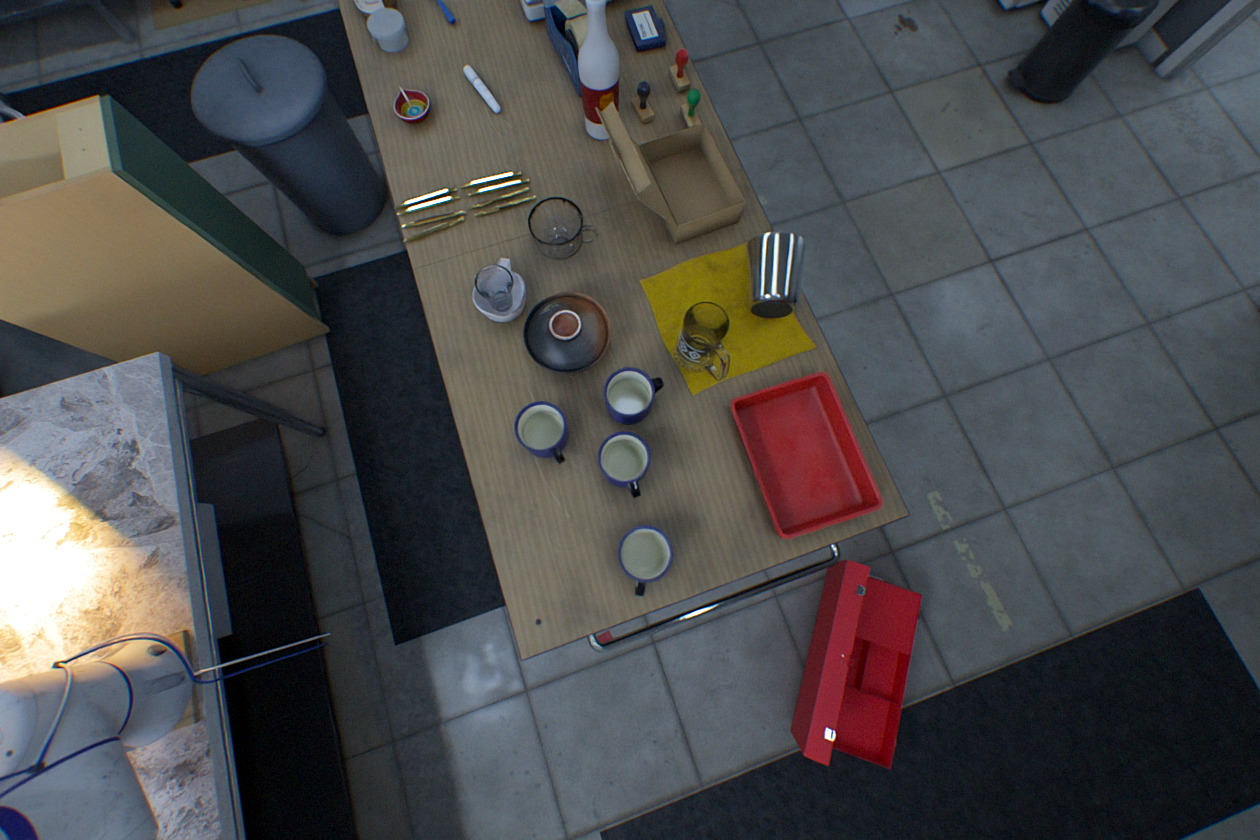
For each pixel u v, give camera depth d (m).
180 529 1.116
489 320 1.041
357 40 1.217
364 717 1.671
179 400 1.247
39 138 1.220
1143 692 1.688
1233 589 1.771
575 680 1.699
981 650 1.722
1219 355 1.982
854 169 2.188
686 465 0.968
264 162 1.683
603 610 0.905
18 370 1.962
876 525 0.942
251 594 1.545
